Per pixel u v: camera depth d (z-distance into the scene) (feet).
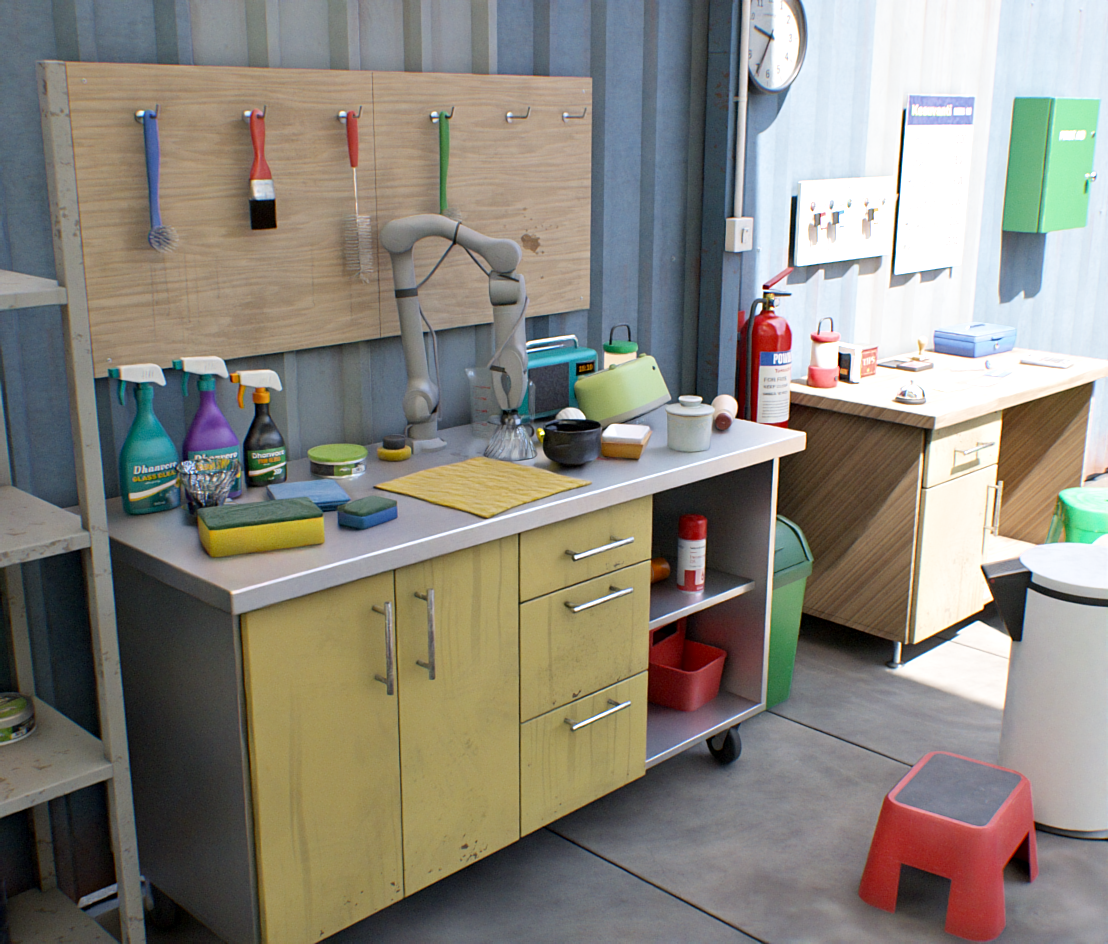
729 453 9.395
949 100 14.268
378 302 9.357
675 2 11.095
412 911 8.820
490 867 9.337
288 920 7.459
